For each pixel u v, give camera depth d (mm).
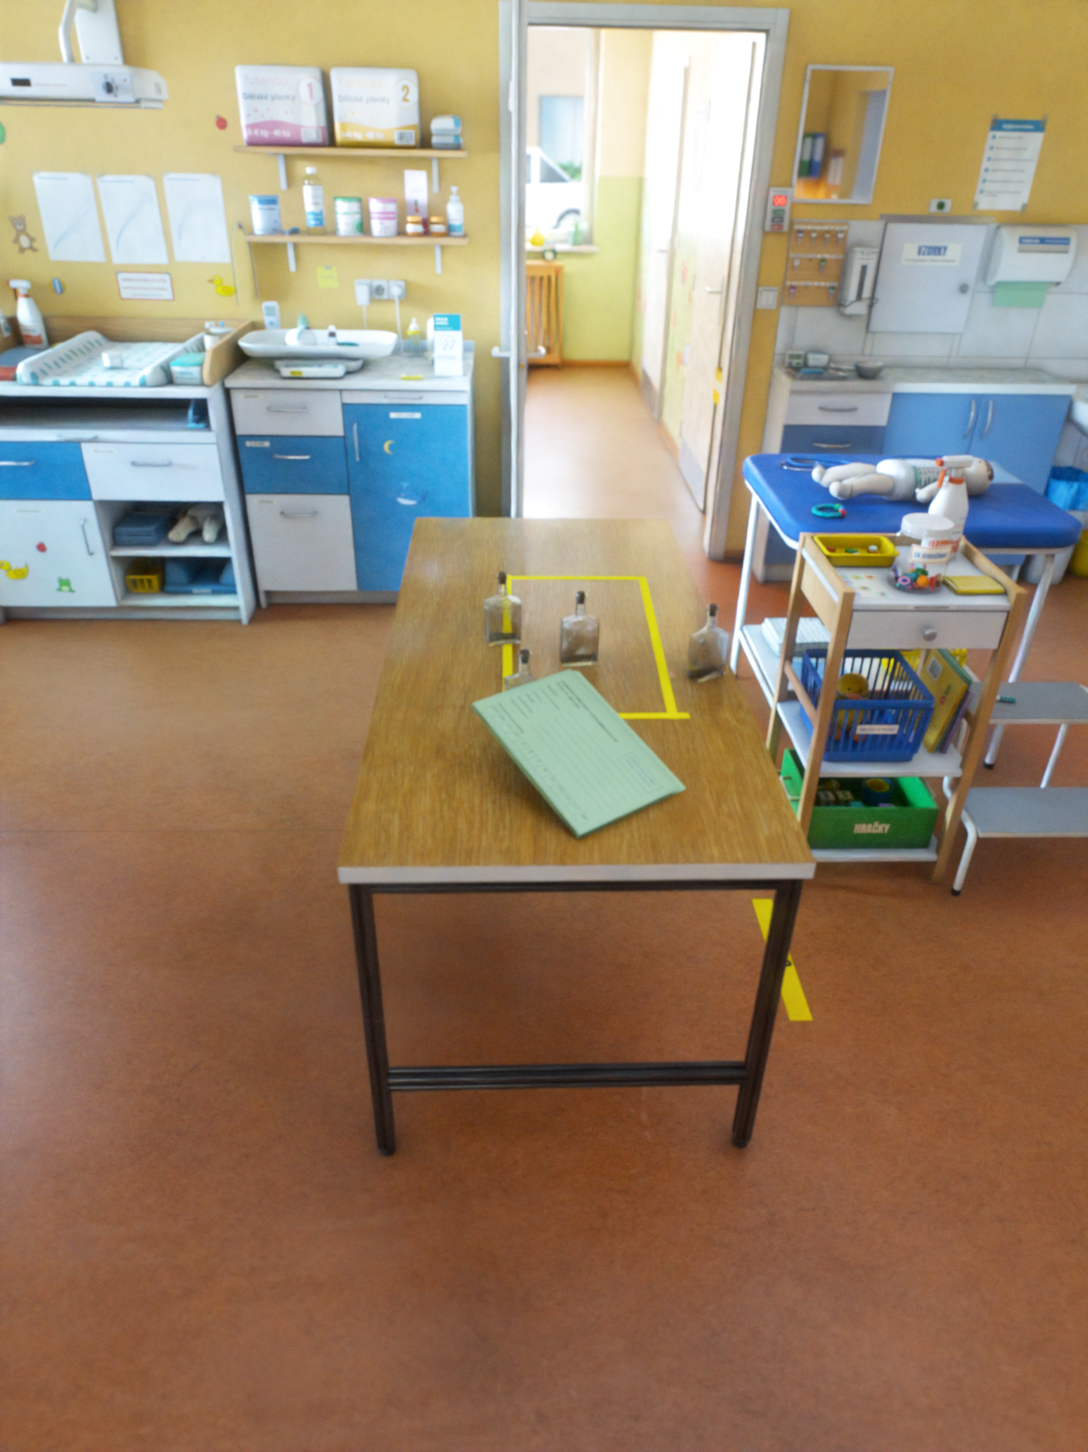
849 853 2526
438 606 2291
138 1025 2112
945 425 3921
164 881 2516
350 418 3564
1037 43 3517
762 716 3293
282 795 2850
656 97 6794
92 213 3700
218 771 2950
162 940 2334
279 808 2796
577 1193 1797
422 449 3631
